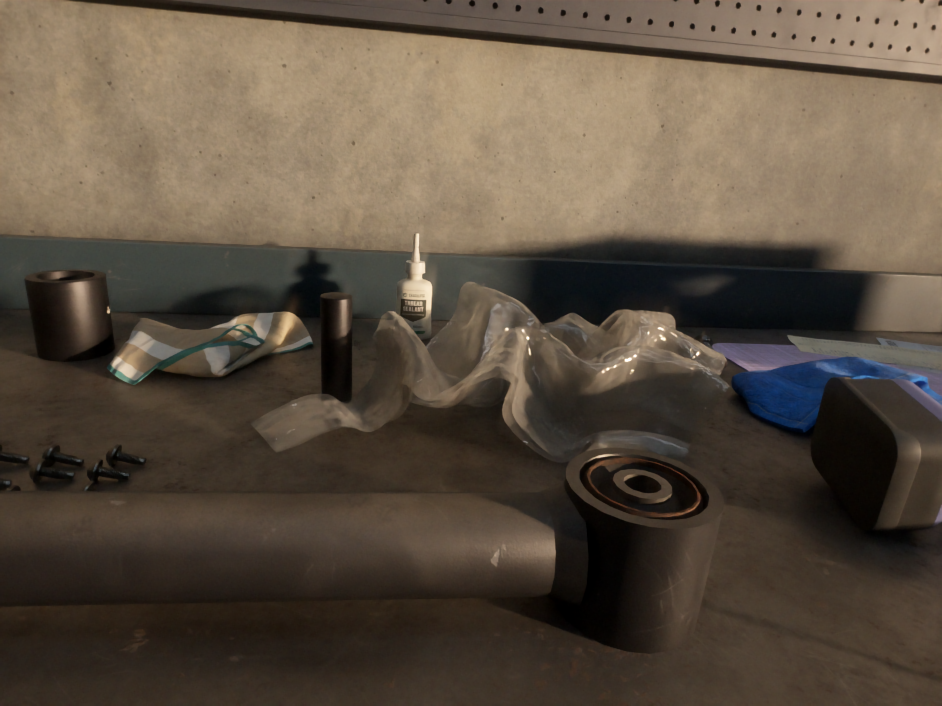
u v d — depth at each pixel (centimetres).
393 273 69.1
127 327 61.5
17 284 64.1
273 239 69.2
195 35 61.5
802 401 48.4
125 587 22.1
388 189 69.0
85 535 21.9
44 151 63.1
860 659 24.5
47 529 21.9
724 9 65.6
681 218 74.8
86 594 22.1
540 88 67.6
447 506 24.3
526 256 72.3
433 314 71.3
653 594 23.2
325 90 64.8
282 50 63.0
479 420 44.8
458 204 70.6
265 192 67.4
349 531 23.1
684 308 75.4
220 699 20.9
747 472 39.6
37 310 49.7
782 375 52.8
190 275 66.2
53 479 33.6
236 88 63.6
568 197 72.1
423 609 25.7
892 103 73.6
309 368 53.2
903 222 79.1
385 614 25.3
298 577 22.6
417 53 64.8
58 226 65.7
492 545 23.5
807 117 72.8
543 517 24.3
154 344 51.4
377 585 23.2
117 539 22.0
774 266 78.7
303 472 36.0
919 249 80.7
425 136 67.7
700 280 74.5
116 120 63.1
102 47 60.8
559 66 67.1
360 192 68.7
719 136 72.1
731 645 24.8
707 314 76.1
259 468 36.1
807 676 23.5
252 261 66.6
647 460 27.4
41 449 36.7
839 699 22.6
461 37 64.9
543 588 24.1
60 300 49.4
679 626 24.1
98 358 52.3
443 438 41.6
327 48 63.5
